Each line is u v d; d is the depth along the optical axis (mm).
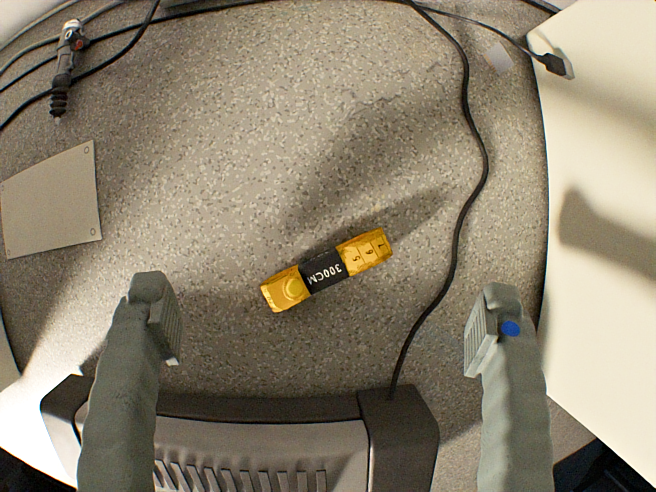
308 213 228
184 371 239
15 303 218
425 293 242
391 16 208
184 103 209
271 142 218
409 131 223
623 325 136
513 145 230
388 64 214
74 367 233
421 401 220
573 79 163
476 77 219
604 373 148
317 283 213
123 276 224
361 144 223
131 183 214
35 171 200
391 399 225
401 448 181
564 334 205
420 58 215
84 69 193
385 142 224
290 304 209
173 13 194
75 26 161
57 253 216
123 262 223
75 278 221
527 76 221
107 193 214
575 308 194
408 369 252
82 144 202
